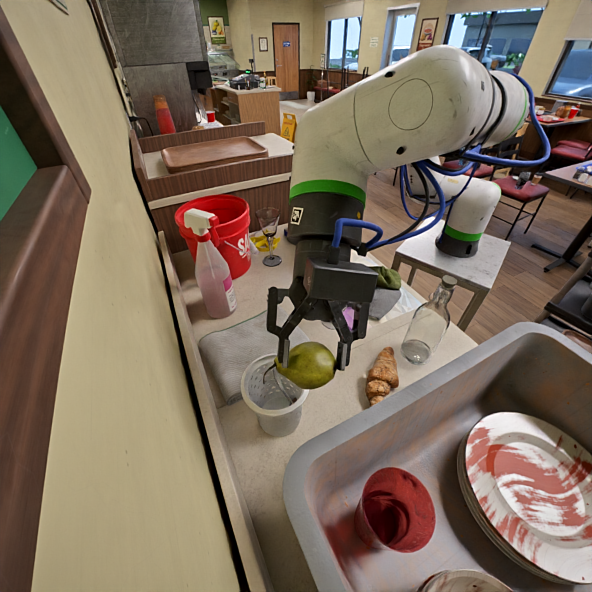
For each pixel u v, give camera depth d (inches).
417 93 9.68
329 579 9.91
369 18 253.56
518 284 85.82
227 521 15.43
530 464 17.00
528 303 79.52
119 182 20.04
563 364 17.77
